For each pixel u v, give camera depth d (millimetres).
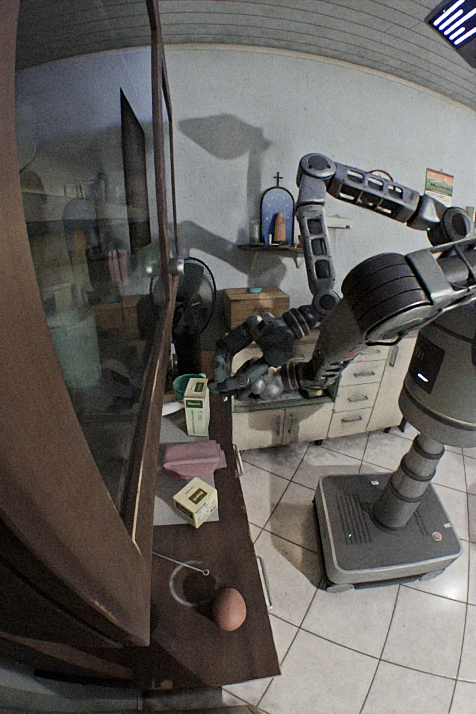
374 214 1590
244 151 1353
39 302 72
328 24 791
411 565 875
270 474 1716
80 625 86
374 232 1647
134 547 137
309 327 713
